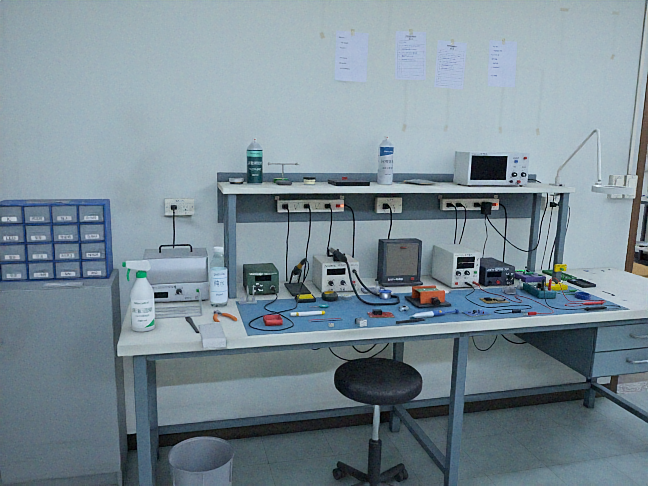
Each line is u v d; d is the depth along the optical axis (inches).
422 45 100.28
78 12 85.73
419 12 99.06
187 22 89.90
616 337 89.30
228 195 84.91
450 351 113.45
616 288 99.07
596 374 89.66
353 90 98.69
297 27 94.32
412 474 95.06
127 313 79.56
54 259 85.34
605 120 112.64
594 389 117.60
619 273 110.67
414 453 101.50
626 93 112.73
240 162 96.10
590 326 86.89
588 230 116.46
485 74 104.33
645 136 115.44
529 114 108.12
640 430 110.84
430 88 102.16
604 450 103.40
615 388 125.84
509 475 95.20
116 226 92.95
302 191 87.24
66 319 82.15
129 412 99.26
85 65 87.34
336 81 97.65
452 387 83.69
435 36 100.59
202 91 92.42
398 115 101.58
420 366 112.34
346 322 77.59
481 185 99.69
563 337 95.96
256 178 90.87
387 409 107.28
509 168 97.49
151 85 90.30
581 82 109.69
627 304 89.26
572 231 115.51
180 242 96.05
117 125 90.12
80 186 90.41
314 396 107.71
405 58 99.94
